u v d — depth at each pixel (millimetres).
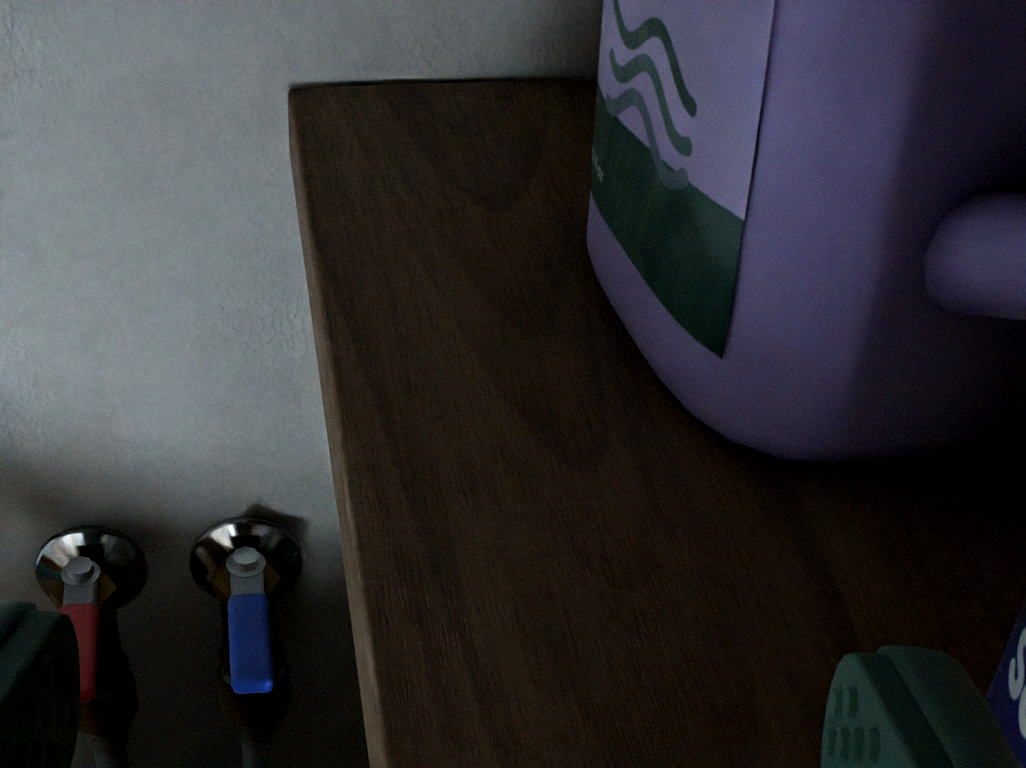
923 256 315
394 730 300
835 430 346
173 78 535
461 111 517
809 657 310
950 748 111
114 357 612
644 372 392
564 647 316
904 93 290
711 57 317
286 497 664
